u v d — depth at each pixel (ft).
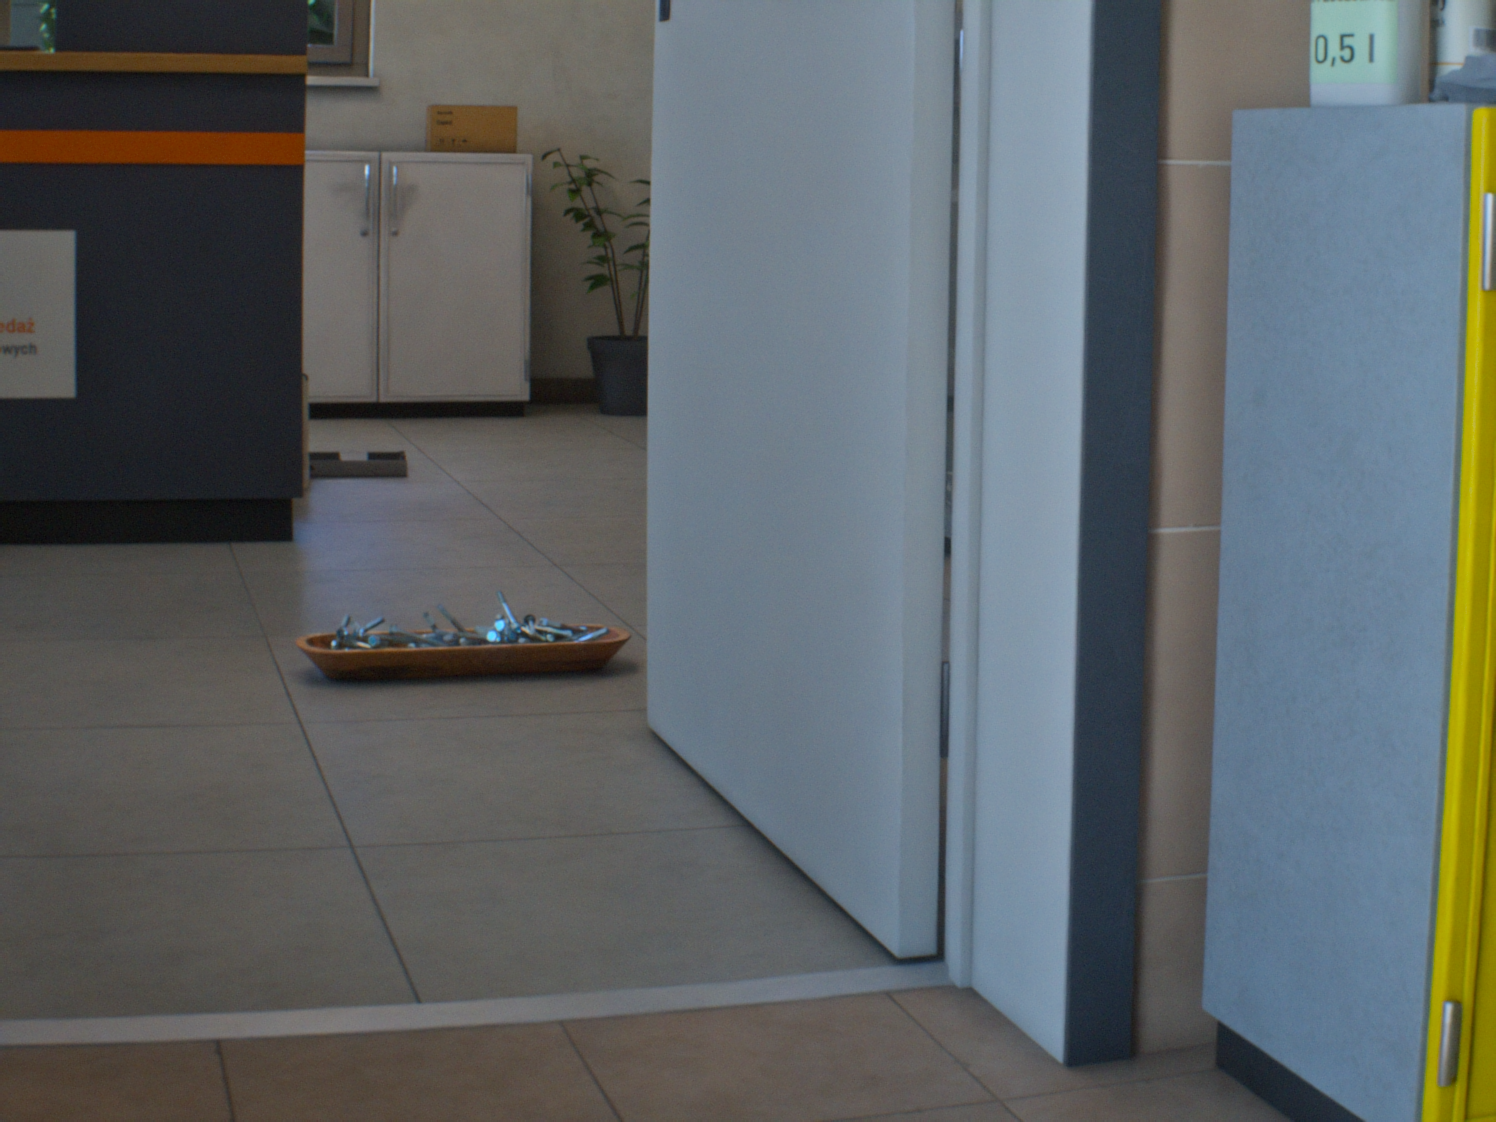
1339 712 5.682
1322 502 5.772
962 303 6.919
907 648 7.093
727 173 8.886
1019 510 6.620
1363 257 5.595
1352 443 5.640
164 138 14.231
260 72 14.398
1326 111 5.756
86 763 8.990
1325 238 5.763
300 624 12.117
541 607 12.933
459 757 9.514
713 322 9.067
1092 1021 6.336
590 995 6.726
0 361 13.896
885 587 7.222
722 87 8.961
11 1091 5.596
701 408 9.236
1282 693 5.949
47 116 13.942
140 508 14.397
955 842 6.977
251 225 14.493
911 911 7.146
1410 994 5.345
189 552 14.177
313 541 14.837
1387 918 5.451
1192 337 6.357
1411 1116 5.320
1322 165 5.775
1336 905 5.675
